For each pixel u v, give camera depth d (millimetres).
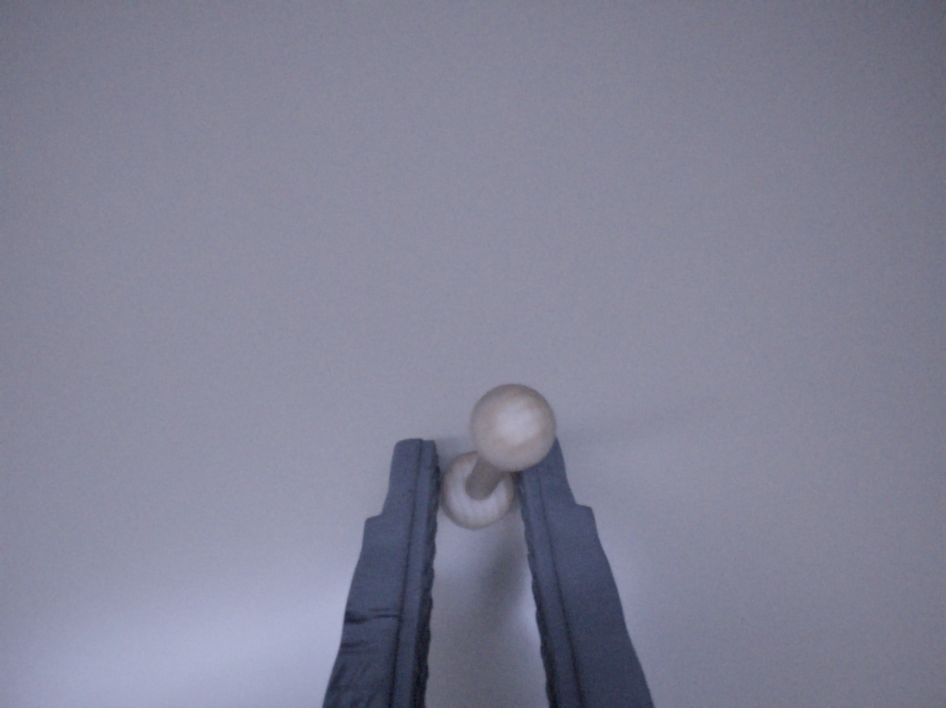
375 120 222
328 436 186
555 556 118
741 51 241
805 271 213
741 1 249
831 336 206
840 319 208
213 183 210
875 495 190
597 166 221
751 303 208
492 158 219
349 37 232
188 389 188
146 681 164
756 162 225
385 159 217
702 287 209
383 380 193
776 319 207
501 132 223
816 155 228
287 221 207
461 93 227
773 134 230
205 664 166
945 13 253
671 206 218
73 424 183
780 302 209
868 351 205
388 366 194
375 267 204
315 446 185
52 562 171
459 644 171
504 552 179
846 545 185
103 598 169
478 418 80
